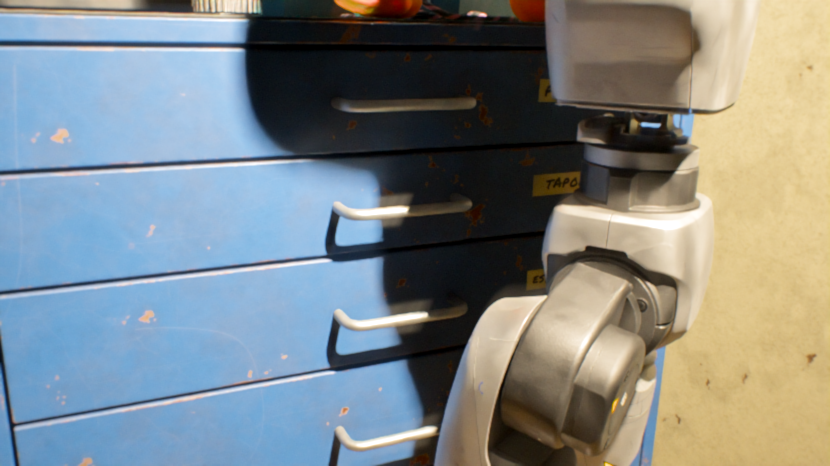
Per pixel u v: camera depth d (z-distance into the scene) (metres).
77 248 0.586
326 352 0.704
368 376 0.730
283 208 0.649
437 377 0.766
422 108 0.636
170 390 0.649
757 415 1.007
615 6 0.465
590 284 0.520
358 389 0.729
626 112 0.559
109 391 0.626
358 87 0.649
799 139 0.908
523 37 0.705
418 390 0.760
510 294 0.778
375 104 0.617
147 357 0.632
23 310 0.581
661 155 0.528
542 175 0.755
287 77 0.621
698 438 1.111
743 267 1.004
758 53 0.950
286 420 0.705
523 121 0.729
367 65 0.647
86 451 0.631
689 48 0.460
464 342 0.769
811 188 0.900
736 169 0.999
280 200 0.646
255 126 0.620
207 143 0.607
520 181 0.746
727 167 1.012
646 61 0.479
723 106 0.520
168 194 0.605
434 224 0.717
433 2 1.165
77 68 0.553
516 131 0.729
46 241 0.575
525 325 0.500
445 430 0.531
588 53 0.496
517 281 0.777
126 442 0.644
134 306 0.617
